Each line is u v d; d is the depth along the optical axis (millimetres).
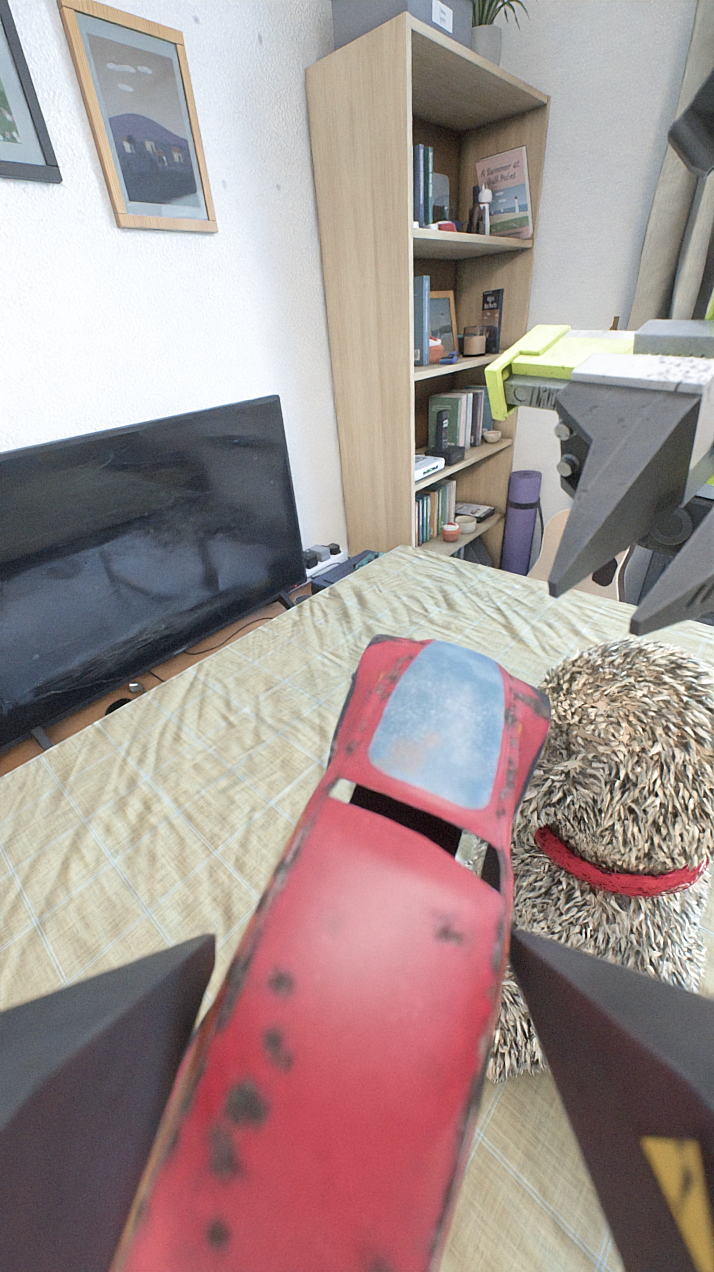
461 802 104
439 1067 66
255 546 1230
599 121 1368
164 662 1233
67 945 389
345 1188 60
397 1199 60
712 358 132
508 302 1686
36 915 412
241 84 1030
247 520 1185
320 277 1342
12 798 524
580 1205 254
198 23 935
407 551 988
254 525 1206
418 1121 63
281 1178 61
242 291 1182
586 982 62
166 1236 60
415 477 1501
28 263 859
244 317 1207
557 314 1662
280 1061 66
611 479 119
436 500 1842
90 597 949
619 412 126
